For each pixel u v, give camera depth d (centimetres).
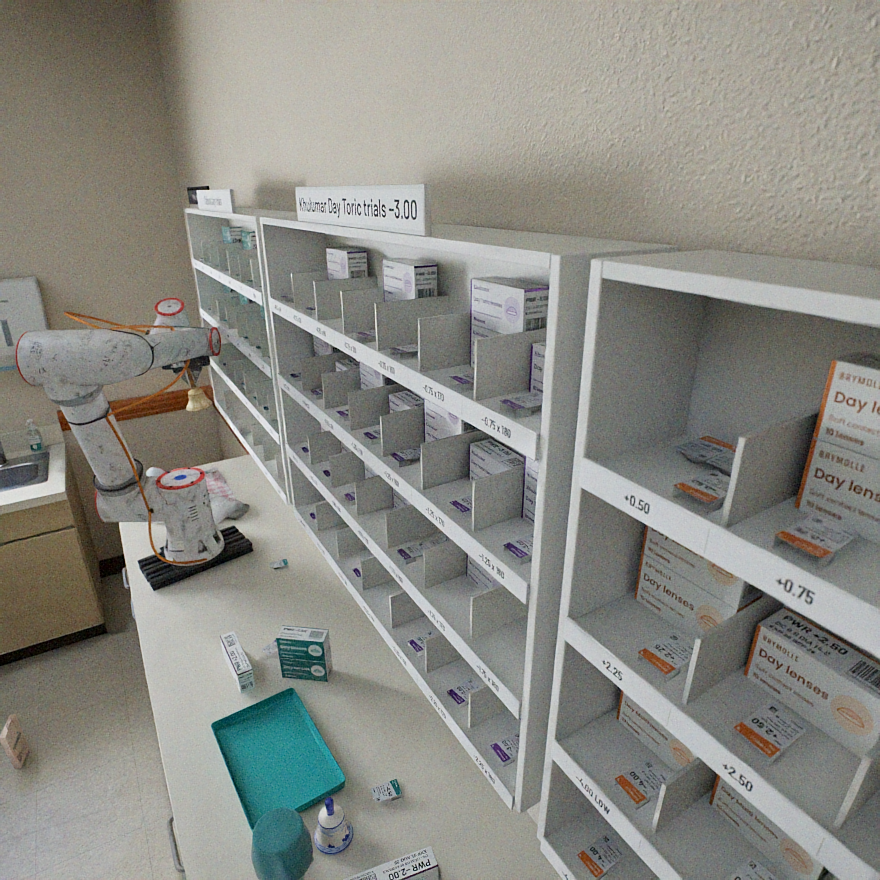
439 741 103.4
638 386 46.0
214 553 149.7
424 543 89.4
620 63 50.4
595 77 53.1
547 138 60.0
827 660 40.0
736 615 42.9
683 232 48.9
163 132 244.9
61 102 223.4
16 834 172.8
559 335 45.6
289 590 143.2
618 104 51.6
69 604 236.5
